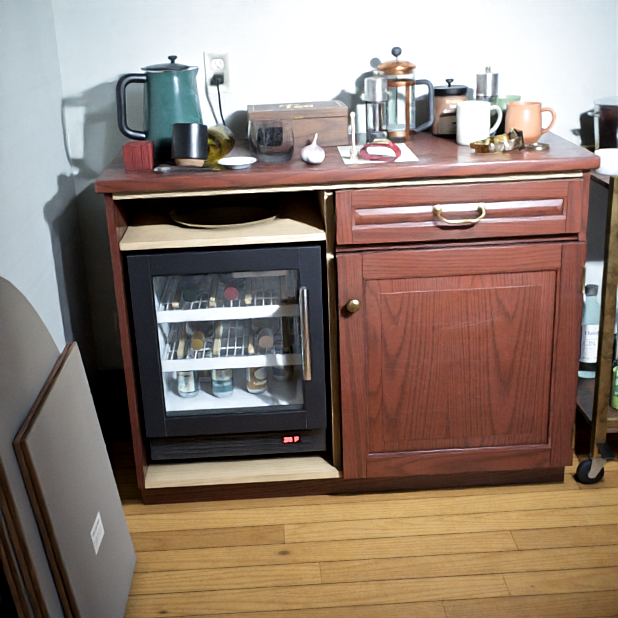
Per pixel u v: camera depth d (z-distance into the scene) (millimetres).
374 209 2089
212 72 2471
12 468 1540
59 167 2392
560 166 2064
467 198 2081
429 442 2291
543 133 2246
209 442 2343
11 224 1926
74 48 2442
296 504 2368
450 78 2385
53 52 2394
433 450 2300
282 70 2482
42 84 2257
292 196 2506
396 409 2252
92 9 2411
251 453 2358
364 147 2107
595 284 2572
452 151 2193
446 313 2173
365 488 2404
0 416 1523
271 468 2352
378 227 2097
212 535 2250
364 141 2383
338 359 2257
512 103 2275
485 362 2220
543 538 2180
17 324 1682
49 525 1606
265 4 2424
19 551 1556
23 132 2059
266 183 2051
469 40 2475
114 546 1986
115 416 2786
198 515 2338
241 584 2061
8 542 1550
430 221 2102
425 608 1956
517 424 2279
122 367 2753
